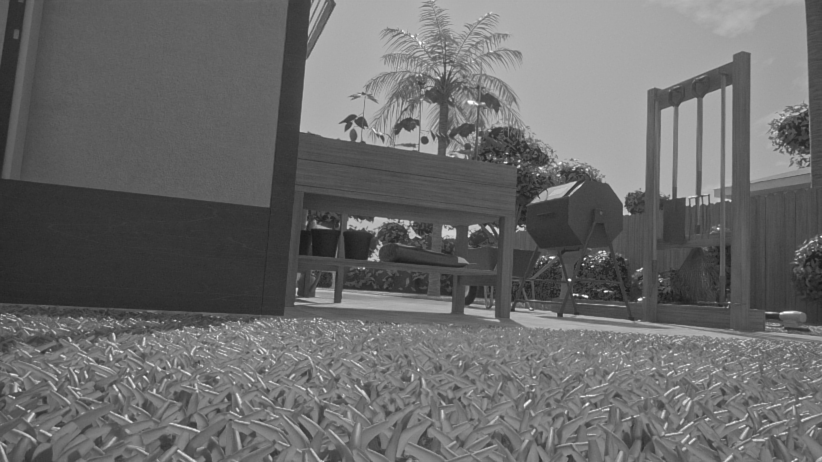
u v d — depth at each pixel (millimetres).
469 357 781
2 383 421
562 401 483
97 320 1081
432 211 2989
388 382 549
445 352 817
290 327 1160
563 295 6135
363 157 2750
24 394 386
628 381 653
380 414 383
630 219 10813
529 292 12156
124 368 498
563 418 384
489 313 3587
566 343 1119
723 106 3524
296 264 2603
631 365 798
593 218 4085
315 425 350
